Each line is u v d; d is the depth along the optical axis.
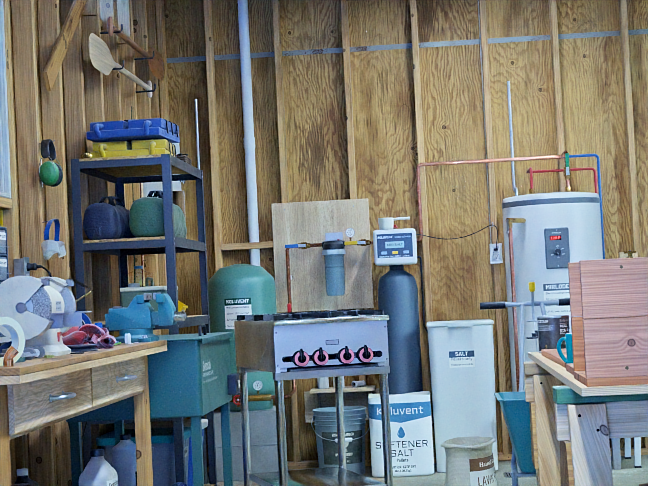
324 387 8.420
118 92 7.552
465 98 8.631
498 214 8.596
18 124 5.929
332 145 8.680
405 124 8.652
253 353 6.699
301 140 8.694
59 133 6.328
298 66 8.709
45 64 6.342
